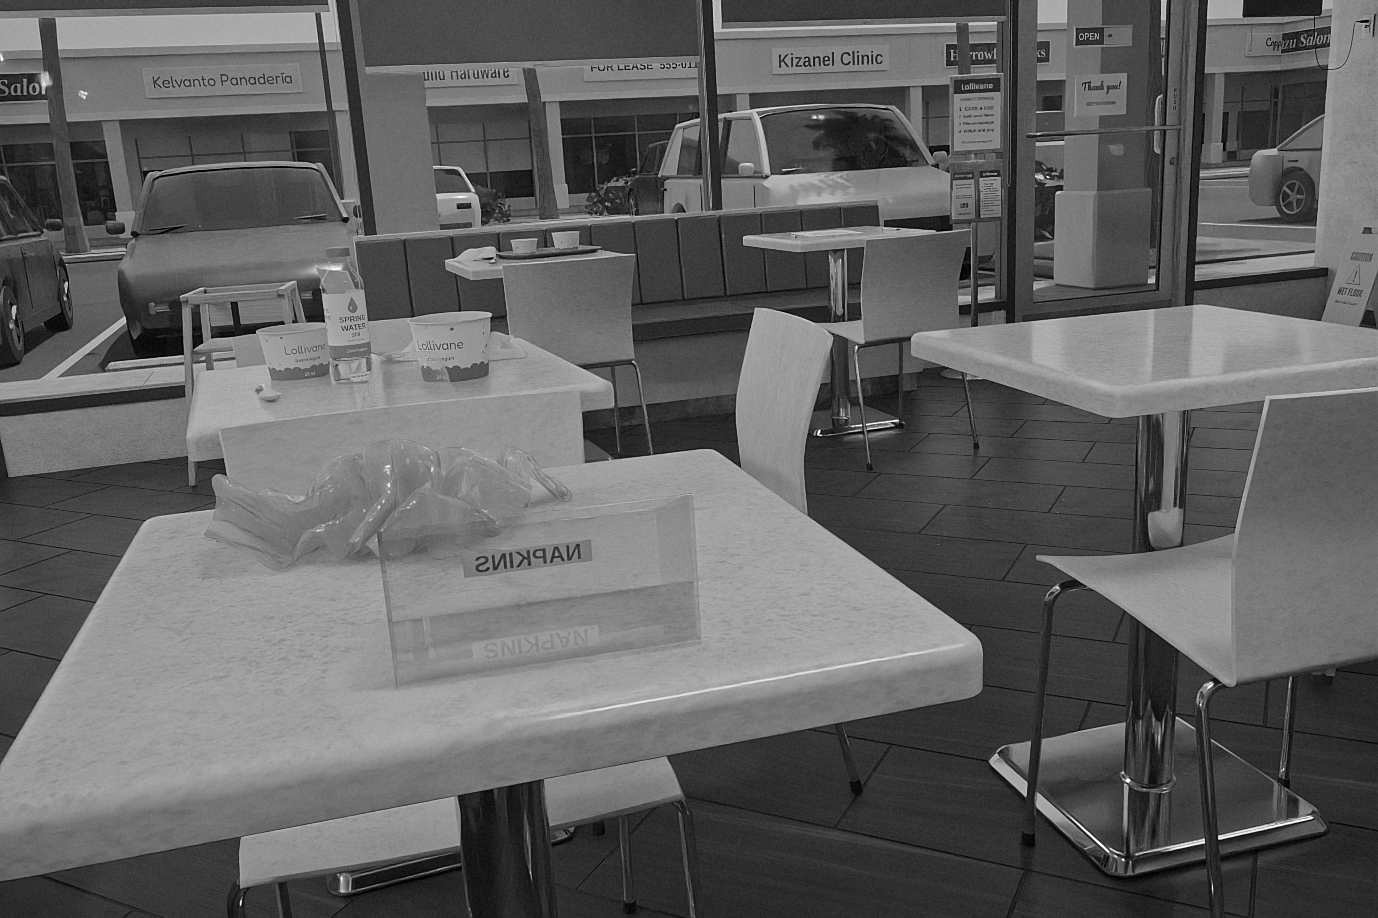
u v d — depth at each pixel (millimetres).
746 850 1864
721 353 5007
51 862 601
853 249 5496
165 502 4191
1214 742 2053
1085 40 5826
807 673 702
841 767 2100
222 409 1650
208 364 4682
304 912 1773
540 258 4206
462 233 4975
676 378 4970
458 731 652
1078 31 5803
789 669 703
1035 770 1794
